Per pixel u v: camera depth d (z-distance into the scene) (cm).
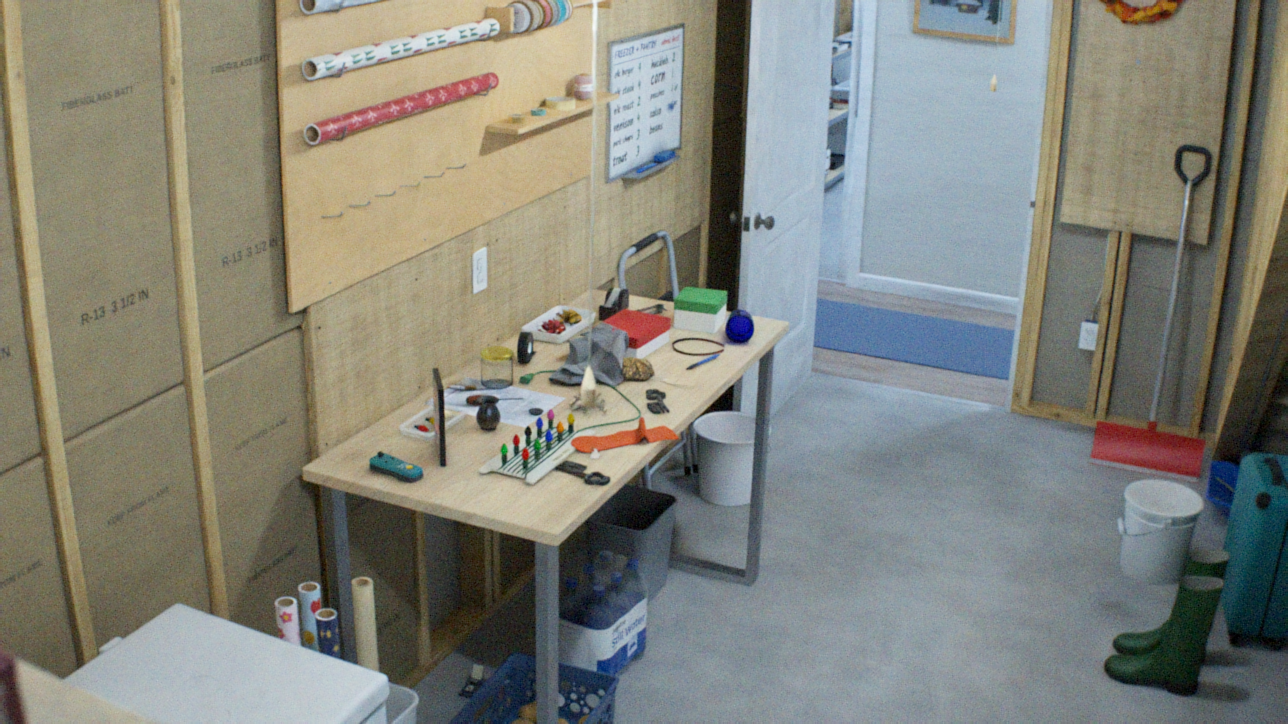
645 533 409.0
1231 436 490.2
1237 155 503.4
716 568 444.4
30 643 243.5
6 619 237.0
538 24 358.2
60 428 242.4
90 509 254.2
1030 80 660.5
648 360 380.6
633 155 452.8
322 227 304.0
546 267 411.1
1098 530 476.0
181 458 277.4
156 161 256.1
